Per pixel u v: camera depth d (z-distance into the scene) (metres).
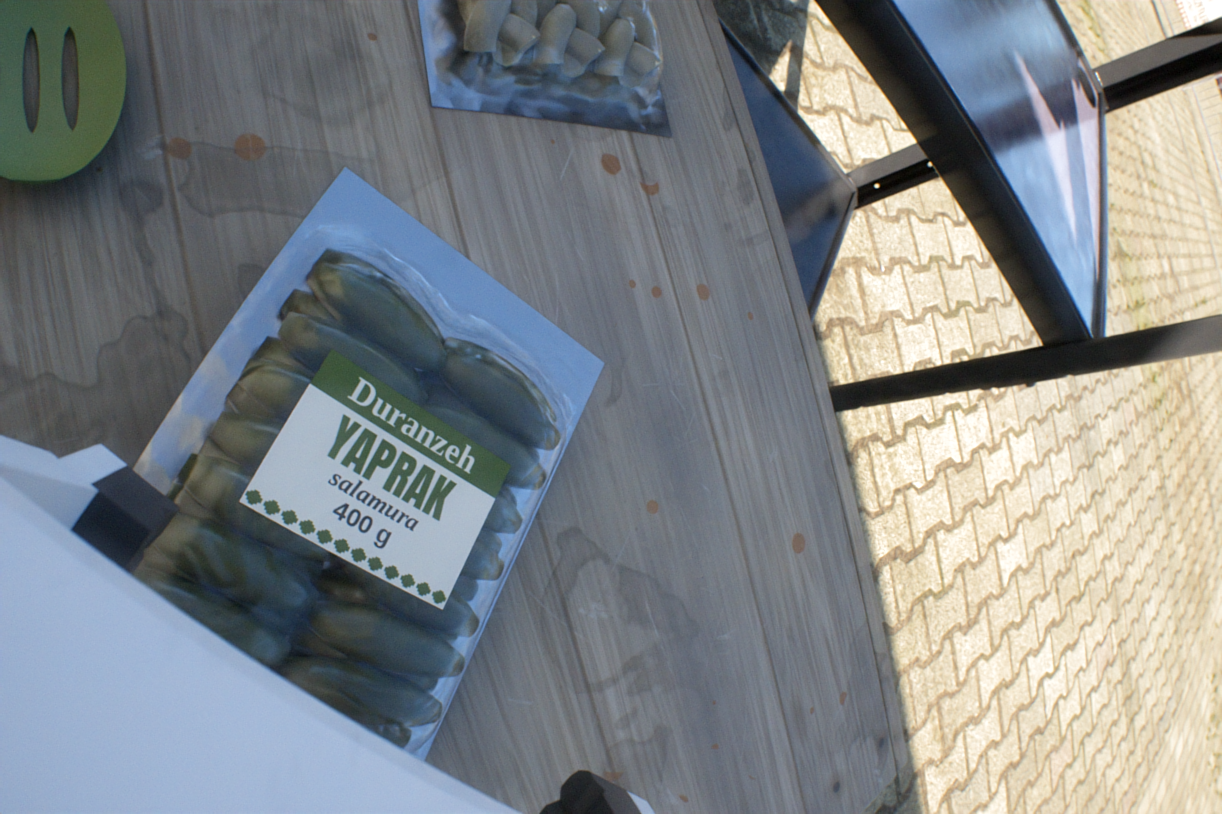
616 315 0.347
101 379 0.212
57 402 0.203
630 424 0.343
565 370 0.324
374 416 0.235
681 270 0.378
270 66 0.260
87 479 0.073
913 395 0.838
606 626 0.318
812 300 1.146
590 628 0.312
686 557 0.351
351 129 0.278
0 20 0.195
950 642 1.644
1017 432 2.043
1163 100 5.720
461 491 0.250
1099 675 2.315
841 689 0.411
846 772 0.405
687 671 0.342
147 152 0.229
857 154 1.691
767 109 1.160
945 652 1.621
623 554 0.329
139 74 0.229
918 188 1.874
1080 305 0.649
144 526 0.076
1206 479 4.085
